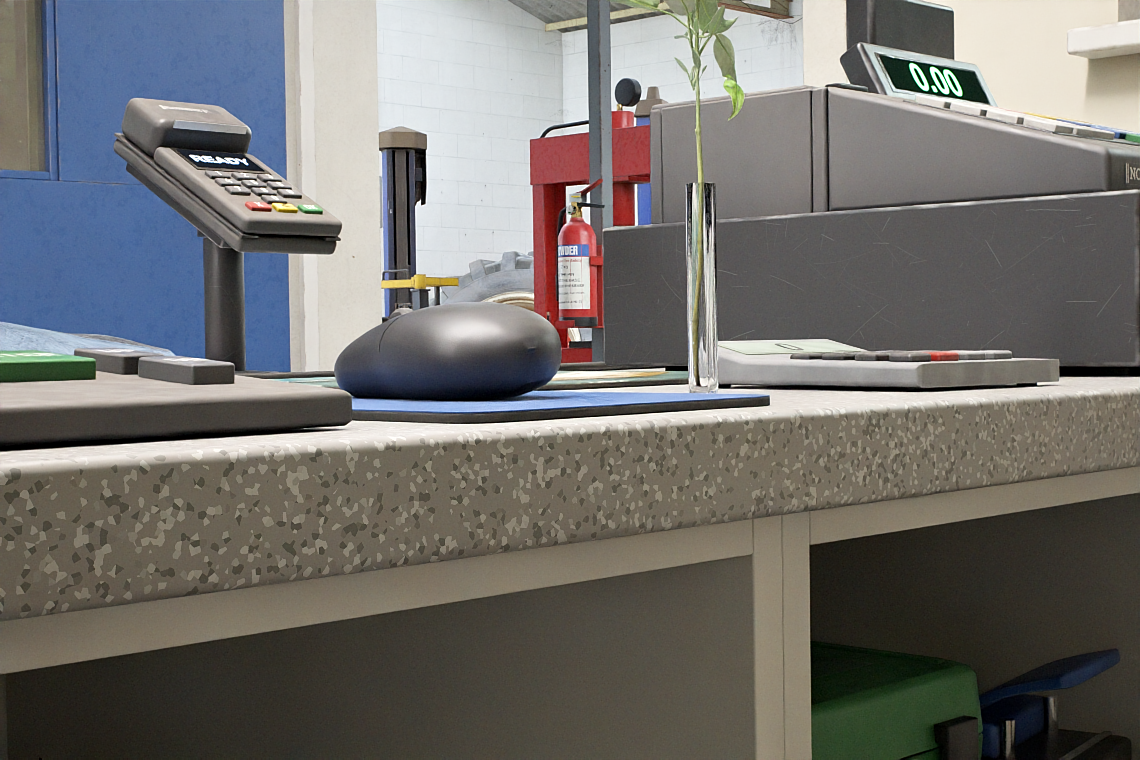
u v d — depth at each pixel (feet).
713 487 1.993
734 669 2.233
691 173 4.099
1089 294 3.312
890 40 4.658
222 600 1.636
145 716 3.173
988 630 4.067
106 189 8.102
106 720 3.264
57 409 1.556
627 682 2.360
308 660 2.839
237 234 3.814
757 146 3.964
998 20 6.032
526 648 2.492
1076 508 3.905
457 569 1.847
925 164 3.664
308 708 2.842
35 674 3.438
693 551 2.122
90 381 1.775
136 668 3.189
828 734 2.932
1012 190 3.527
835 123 3.816
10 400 1.560
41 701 3.425
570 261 16.594
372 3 9.339
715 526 2.152
